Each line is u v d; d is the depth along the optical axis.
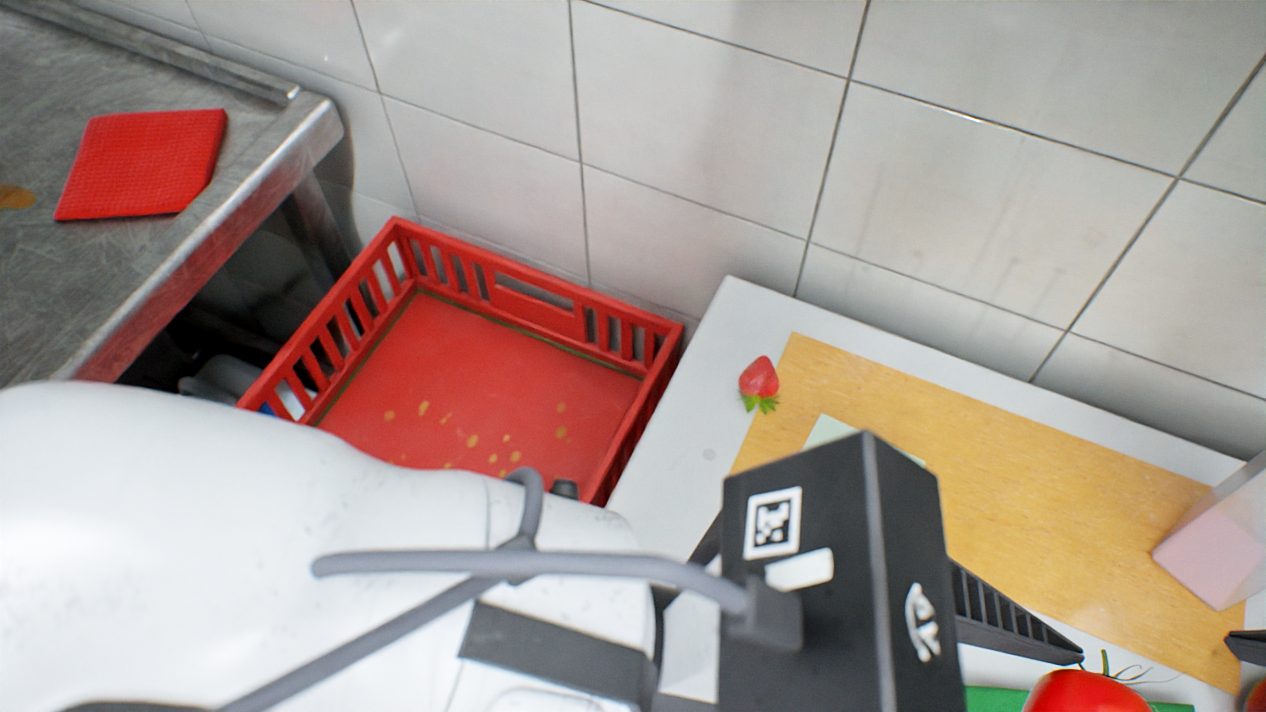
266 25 0.969
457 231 1.132
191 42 1.059
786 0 0.667
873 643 0.177
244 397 0.958
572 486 0.287
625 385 1.130
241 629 0.192
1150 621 0.710
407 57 0.908
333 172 1.151
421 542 0.219
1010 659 0.694
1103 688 0.334
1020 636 0.343
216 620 0.190
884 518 0.193
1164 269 0.708
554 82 0.843
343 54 0.950
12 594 0.179
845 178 0.779
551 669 0.213
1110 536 0.750
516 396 1.120
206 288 1.694
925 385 0.832
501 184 1.010
